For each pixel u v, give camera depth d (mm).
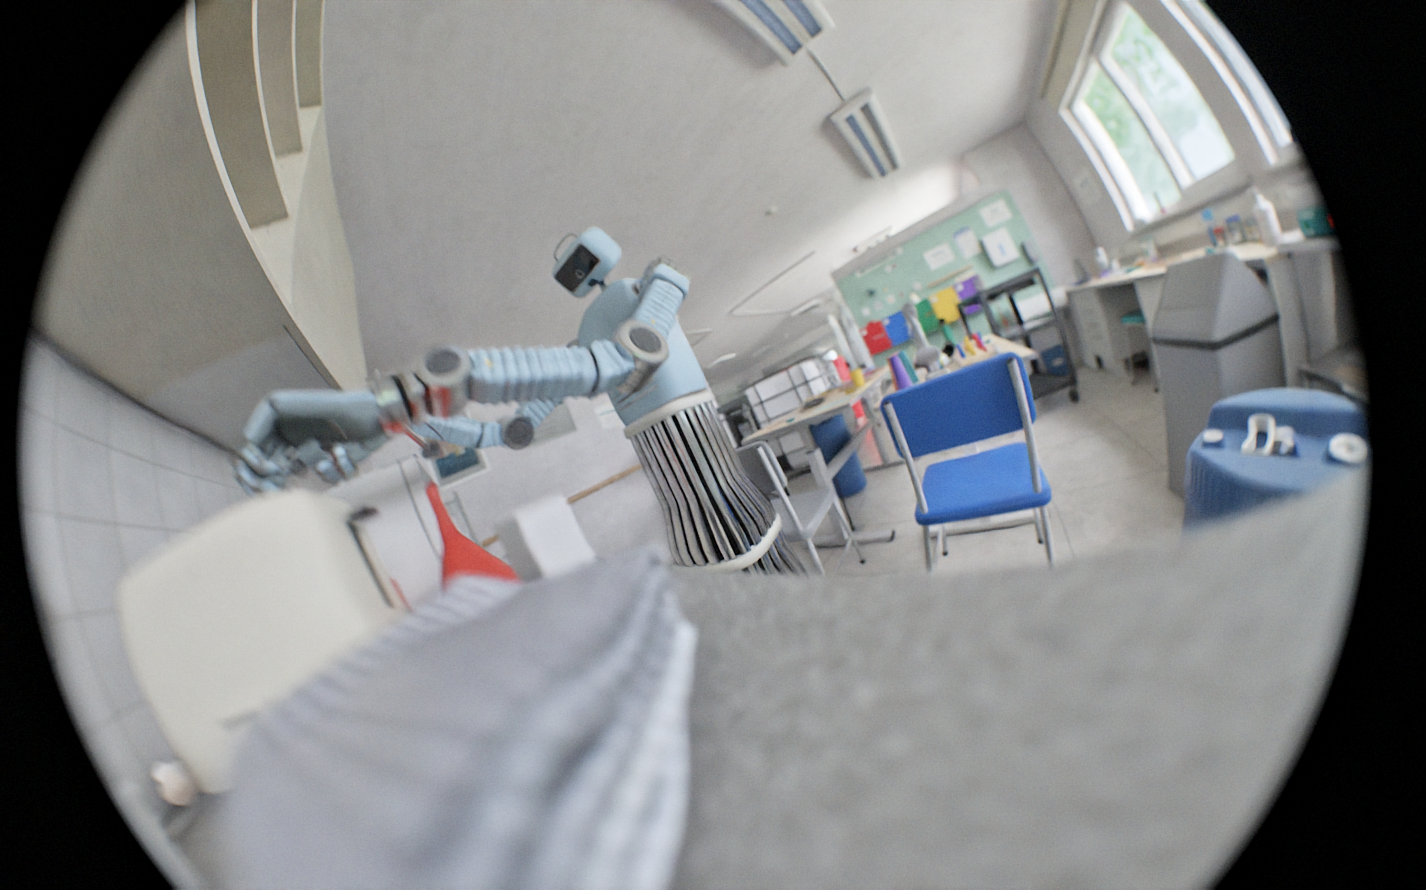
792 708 82
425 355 267
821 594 135
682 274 653
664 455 767
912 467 772
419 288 1356
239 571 75
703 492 737
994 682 51
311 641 99
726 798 58
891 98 1128
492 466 1938
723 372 11278
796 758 63
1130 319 841
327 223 349
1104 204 864
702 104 1057
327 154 277
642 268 2515
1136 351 982
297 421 166
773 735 74
